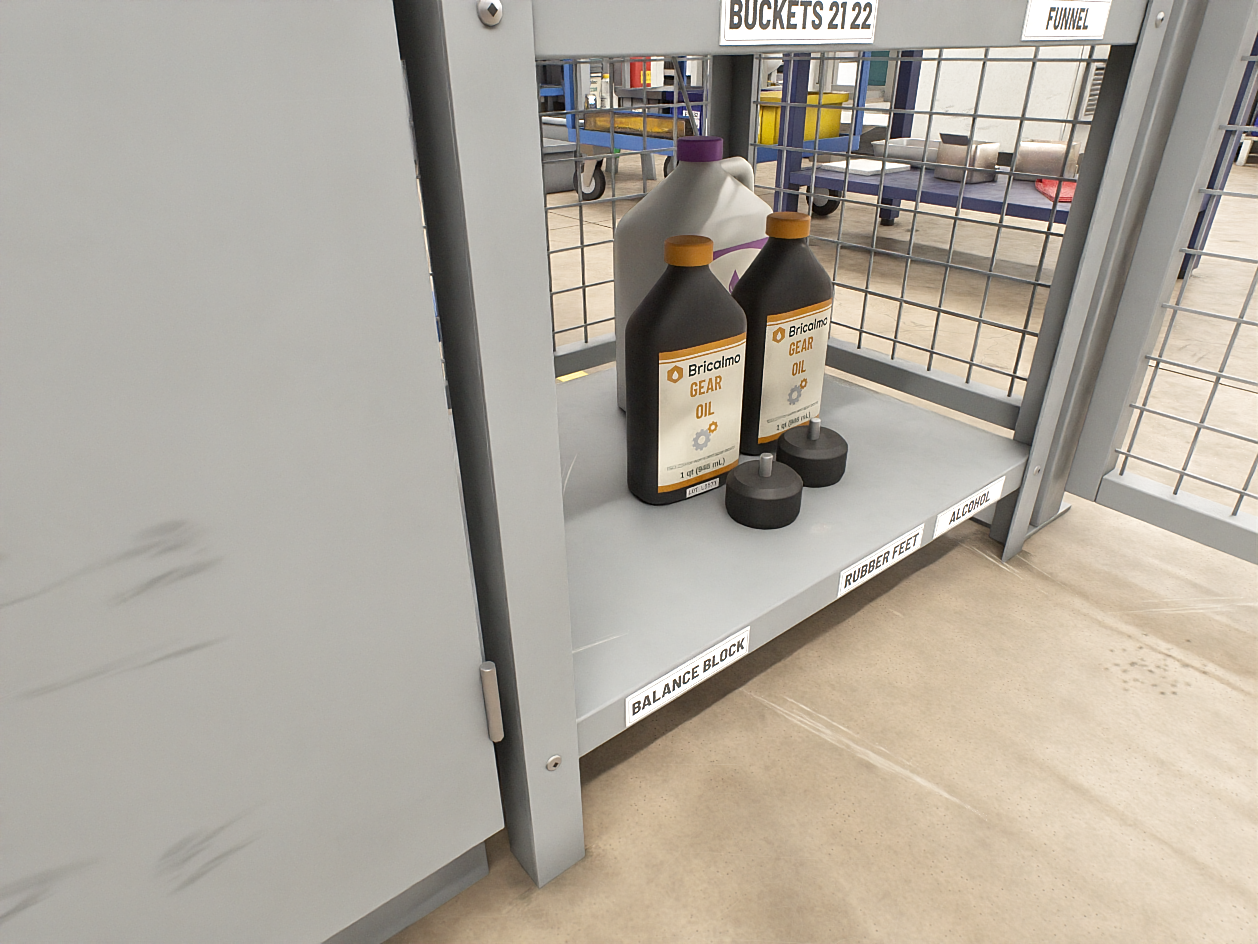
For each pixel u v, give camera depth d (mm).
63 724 277
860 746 600
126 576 271
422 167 315
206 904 344
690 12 333
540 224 321
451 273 324
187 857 329
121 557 268
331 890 388
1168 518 760
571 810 490
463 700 396
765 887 501
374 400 305
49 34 208
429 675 375
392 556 337
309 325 278
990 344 1384
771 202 2625
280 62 243
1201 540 743
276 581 307
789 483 642
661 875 509
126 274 239
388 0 255
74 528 256
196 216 244
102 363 243
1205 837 529
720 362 645
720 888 501
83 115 218
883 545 630
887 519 659
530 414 355
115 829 304
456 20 271
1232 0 607
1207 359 1309
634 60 911
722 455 692
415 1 279
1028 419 771
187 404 263
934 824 540
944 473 728
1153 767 580
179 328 253
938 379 903
